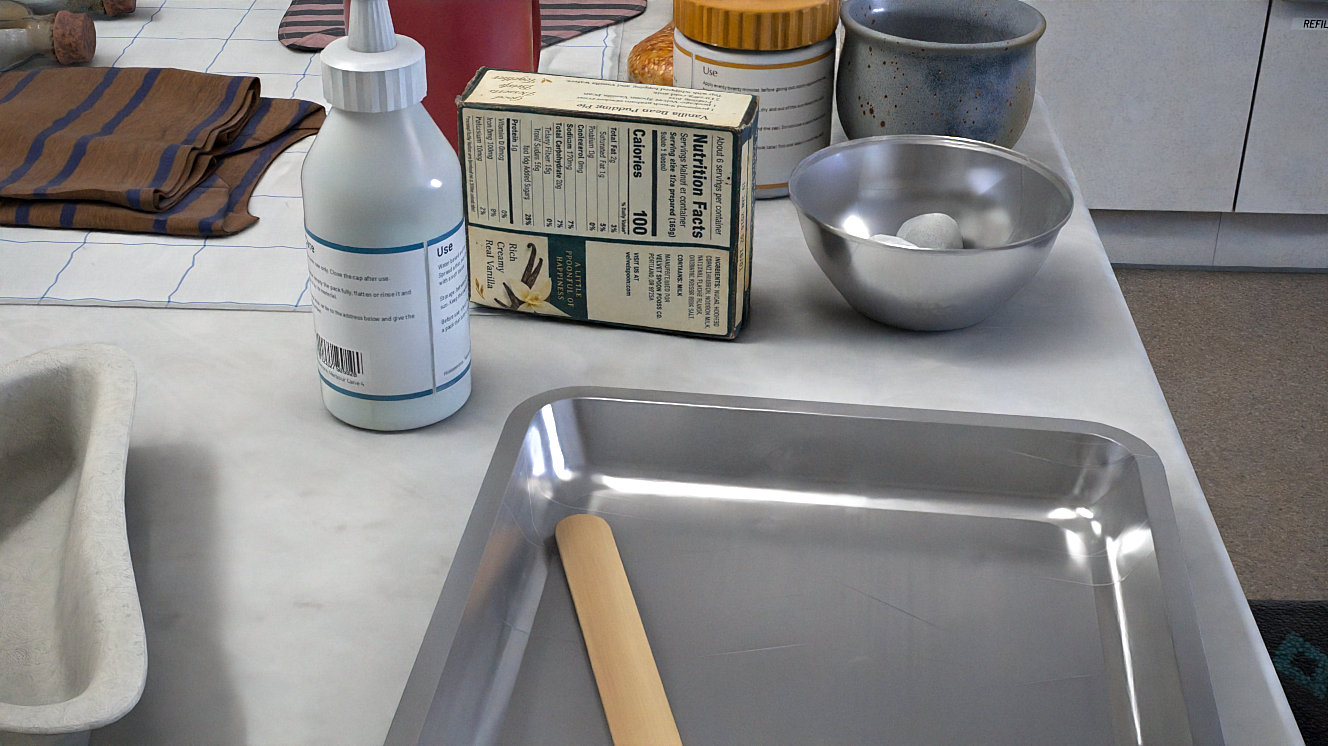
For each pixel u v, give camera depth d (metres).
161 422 0.643
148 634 0.539
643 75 0.888
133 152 0.813
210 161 0.825
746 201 0.676
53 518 0.585
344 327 0.619
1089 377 0.677
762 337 0.702
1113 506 0.584
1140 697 0.507
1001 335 0.705
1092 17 2.332
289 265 0.750
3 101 0.872
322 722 0.506
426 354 0.626
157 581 0.562
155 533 0.584
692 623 0.544
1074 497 0.594
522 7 0.775
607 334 0.703
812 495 0.602
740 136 0.654
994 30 0.830
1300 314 2.445
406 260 0.606
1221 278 2.536
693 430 0.605
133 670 0.466
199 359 0.683
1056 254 0.768
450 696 0.485
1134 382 0.674
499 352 0.690
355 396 0.632
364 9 0.583
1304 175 2.429
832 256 0.688
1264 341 2.378
